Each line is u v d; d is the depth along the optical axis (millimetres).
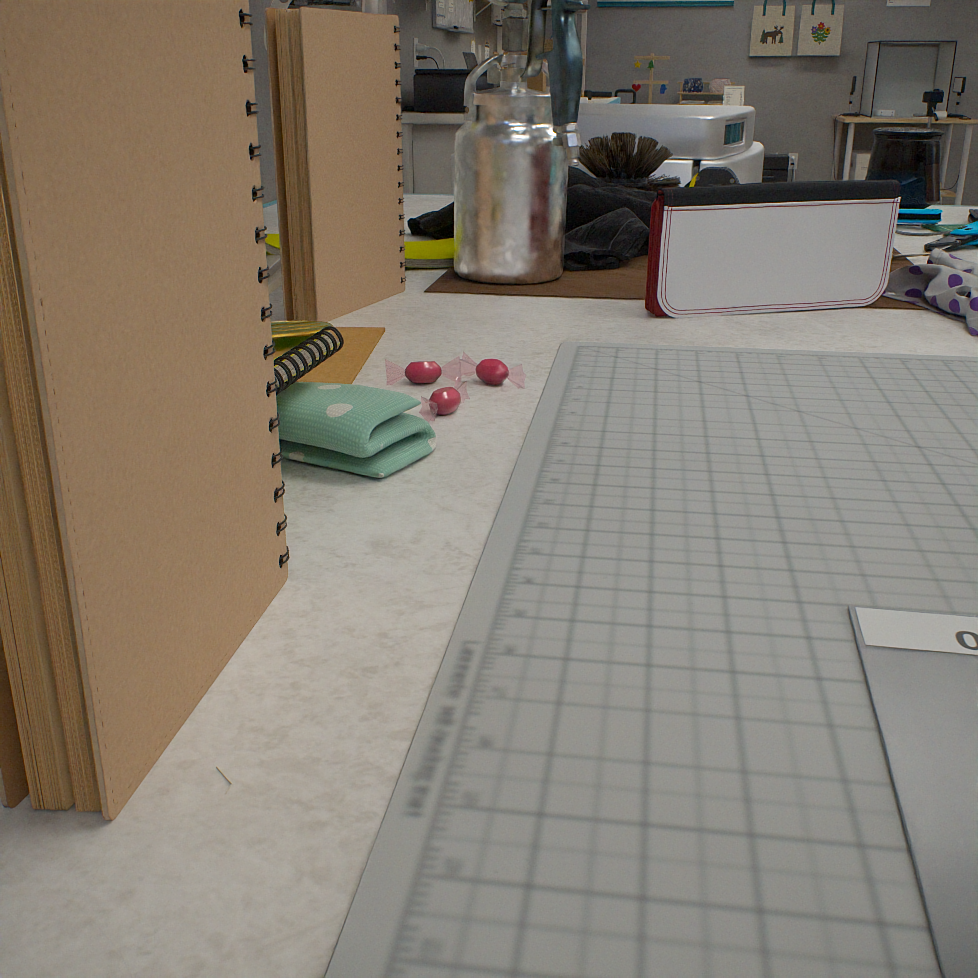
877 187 810
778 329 778
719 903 240
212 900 244
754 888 244
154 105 270
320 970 225
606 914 237
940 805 269
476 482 490
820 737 299
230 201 323
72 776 266
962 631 352
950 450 524
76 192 236
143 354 272
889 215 820
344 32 761
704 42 8125
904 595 380
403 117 4157
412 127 4337
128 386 265
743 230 796
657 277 797
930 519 444
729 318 811
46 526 242
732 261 803
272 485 374
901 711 309
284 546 390
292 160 749
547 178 894
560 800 273
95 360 248
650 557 409
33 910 241
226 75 314
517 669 332
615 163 1348
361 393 508
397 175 863
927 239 1189
